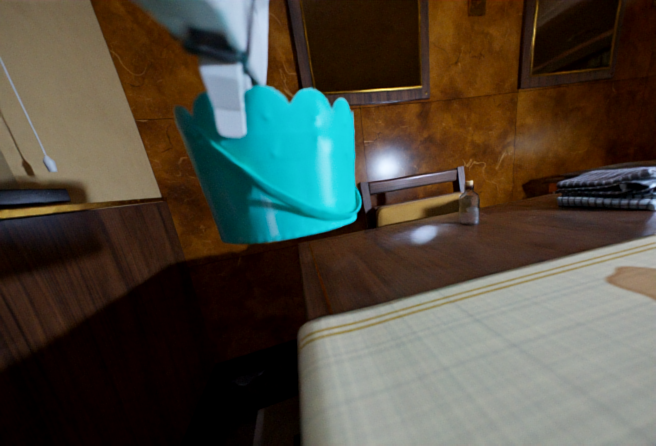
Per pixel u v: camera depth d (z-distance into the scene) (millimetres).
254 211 192
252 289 1051
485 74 1142
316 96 189
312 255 447
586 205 517
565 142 1338
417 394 146
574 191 535
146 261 729
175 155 886
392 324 212
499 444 119
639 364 152
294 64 929
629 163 1232
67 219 520
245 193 188
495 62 1143
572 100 1295
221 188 193
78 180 579
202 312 1016
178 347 814
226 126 157
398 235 501
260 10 205
